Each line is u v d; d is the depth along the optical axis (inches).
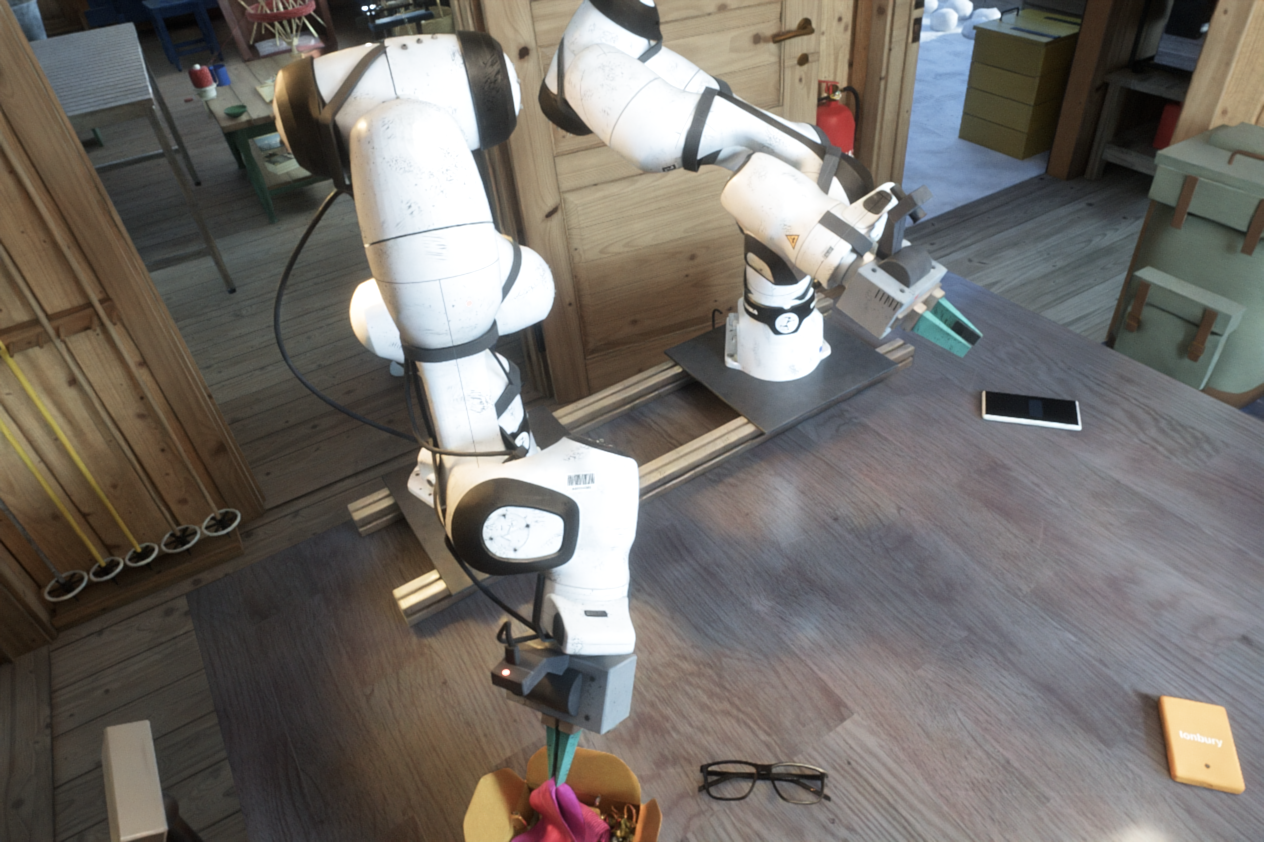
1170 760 35.64
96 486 81.71
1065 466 50.13
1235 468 48.84
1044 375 56.96
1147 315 69.46
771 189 37.03
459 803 37.20
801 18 87.69
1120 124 142.68
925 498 49.08
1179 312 66.67
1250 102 68.46
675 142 40.99
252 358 121.70
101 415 78.60
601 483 29.57
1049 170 145.49
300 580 48.26
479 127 29.52
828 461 52.21
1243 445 50.23
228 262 146.57
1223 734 36.08
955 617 42.54
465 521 28.08
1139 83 128.82
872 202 36.21
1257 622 40.84
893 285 34.88
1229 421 51.94
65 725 76.25
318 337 124.66
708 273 102.68
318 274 140.22
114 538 88.18
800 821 35.33
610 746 38.69
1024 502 48.18
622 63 41.21
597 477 29.54
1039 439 52.13
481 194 27.44
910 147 159.60
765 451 53.42
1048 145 152.75
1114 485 48.61
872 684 40.01
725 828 35.37
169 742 73.99
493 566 28.39
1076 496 48.20
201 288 139.89
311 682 42.80
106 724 75.97
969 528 47.02
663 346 106.68
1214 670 39.07
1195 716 36.81
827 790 36.25
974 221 135.17
